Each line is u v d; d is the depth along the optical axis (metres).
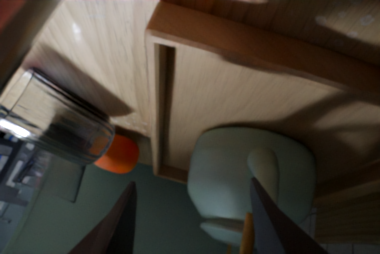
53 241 0.464
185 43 0.130
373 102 0.132
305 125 0.208
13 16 0.083
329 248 0.406
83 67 0.221
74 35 0.185
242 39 0.134
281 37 0.138
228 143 0.225
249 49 0.131
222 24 0.136
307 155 0.227
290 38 0.138
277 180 0.173
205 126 0.254
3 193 1.890
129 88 0.234
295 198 0.209
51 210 0.487
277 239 0.110
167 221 0.496
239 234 0.210
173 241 0.482
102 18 0.163
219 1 0.132
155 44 0.136
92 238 0.110
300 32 0.136
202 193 0.229
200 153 0.243
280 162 0.211
